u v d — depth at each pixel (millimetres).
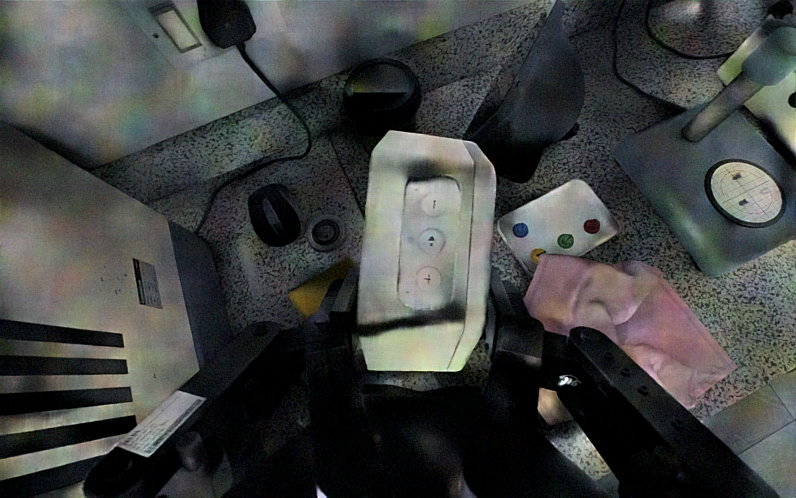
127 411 248
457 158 140
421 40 518
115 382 249
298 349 110
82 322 244
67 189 281
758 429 1143
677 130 487
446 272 132
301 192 539
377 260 130
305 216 525
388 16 461
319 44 455
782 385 1184
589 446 404
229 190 547
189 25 340
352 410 76
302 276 492
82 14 318
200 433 81
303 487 67
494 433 68
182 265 406
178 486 72
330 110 536
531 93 386
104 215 312
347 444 66
